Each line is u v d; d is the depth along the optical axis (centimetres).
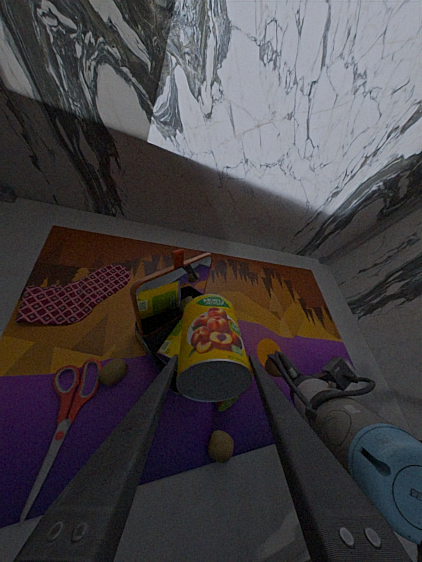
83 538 6.2
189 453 34.2
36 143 37.1
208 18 26.2
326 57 30.7
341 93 34.9
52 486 26.6
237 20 26.6
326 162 46.6
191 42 27.9
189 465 33.4
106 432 31.4
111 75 30.0
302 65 31.2
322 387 22.7
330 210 61.2
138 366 38.0
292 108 36.2
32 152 38.4
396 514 11.8
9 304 35.2
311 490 7.4
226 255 64.8
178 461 33.1
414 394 57.9
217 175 46.7
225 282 58.4
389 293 66.1
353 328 72.3
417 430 56.6
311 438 9.5
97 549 6.0
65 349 34.8
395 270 65.1
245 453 37.9
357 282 76.3
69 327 36.8
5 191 43.1
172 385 38.4
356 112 37.8
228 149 41.6
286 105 35.7
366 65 32.0
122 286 44.7
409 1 26.6
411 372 59.0
